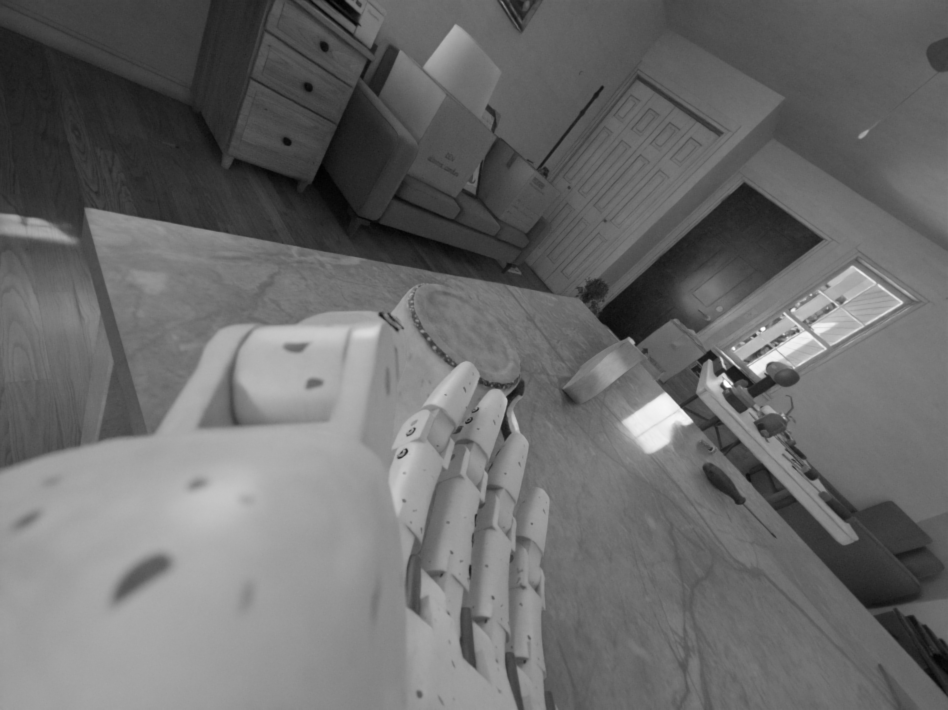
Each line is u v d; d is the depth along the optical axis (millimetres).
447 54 1659
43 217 910
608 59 3094
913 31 1692
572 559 249
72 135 1153
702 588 333
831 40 2058
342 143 1773
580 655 200
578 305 860
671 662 242
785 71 2531
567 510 283
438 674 53
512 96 2822
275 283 248
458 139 1826
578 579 239
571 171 3787
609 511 322
